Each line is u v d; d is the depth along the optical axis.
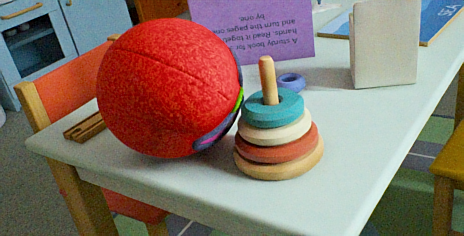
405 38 0.637
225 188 0.539
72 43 2.199
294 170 0.527
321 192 0.505
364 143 0.569
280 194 0.514
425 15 0.861
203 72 0.472
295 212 0.485
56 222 1.356
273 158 0.522
